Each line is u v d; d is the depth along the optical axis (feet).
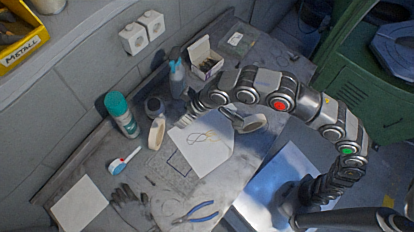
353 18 3.252
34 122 1.751
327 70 5.229
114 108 1.995
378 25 6.164
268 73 1.088
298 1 7.909
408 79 3.875
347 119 1.017
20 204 2.143
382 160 5.440
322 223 1.654
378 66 4.459
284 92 1.008
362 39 4.858
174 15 2.591
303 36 7.512
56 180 2.298
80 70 1.916
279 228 2.731
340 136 1.030
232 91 1.171
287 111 1.087
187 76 3.117
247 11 4.455
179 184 2.479
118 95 2.042
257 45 3.408
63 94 1.896
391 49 4.234
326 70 5.255
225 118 2.808
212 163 2.584
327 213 1.621
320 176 2.105
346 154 1.140
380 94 4.512
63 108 1.996
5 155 1.658
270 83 1.052
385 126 5.000
